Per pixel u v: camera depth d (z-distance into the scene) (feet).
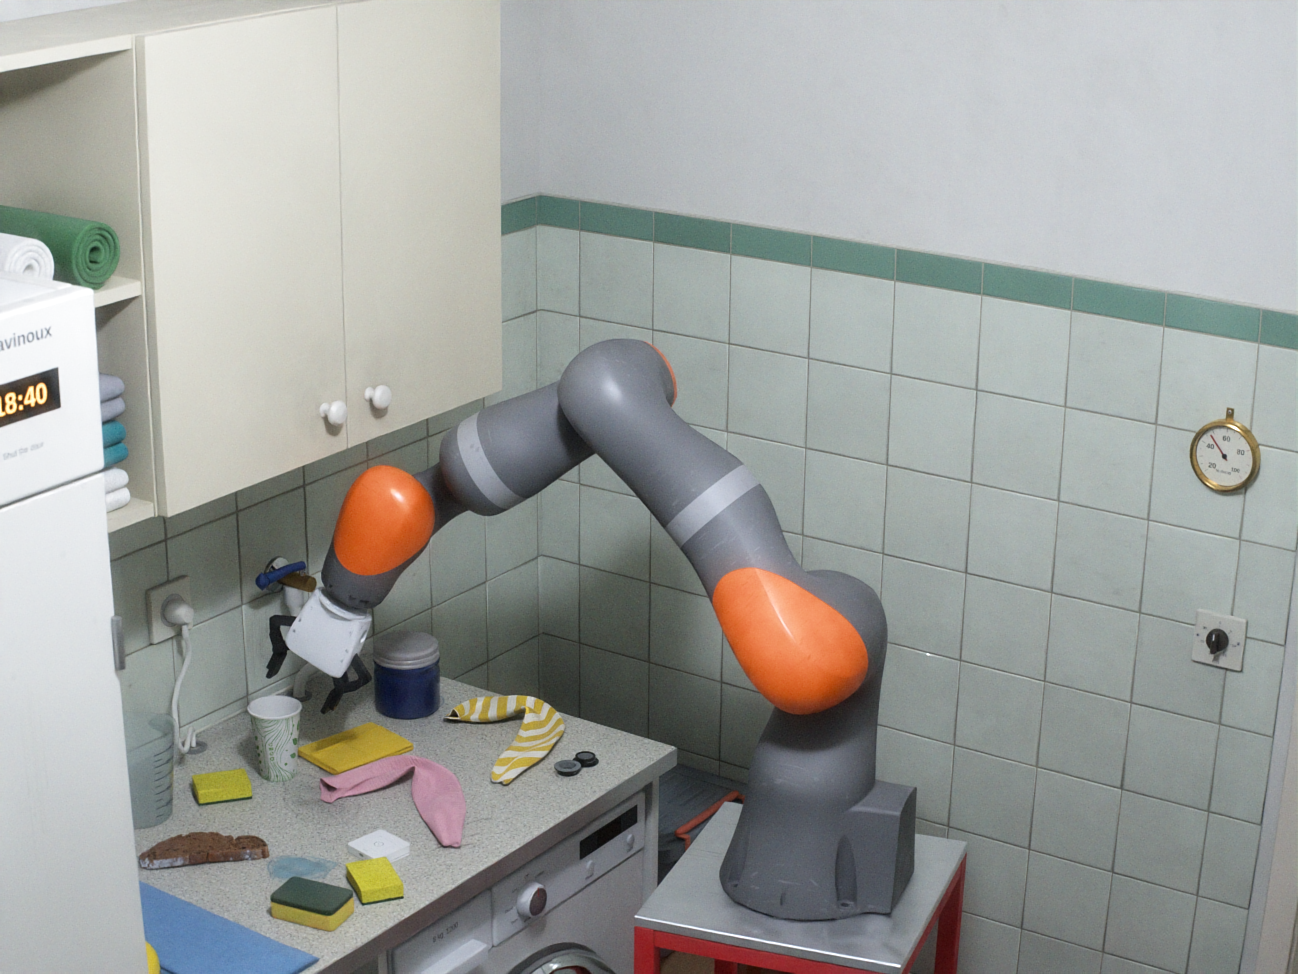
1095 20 10.522
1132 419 10.955
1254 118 10.188
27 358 7.150
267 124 9.301
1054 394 11.162
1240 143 10.264
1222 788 11.170
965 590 11.770
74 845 7.740
